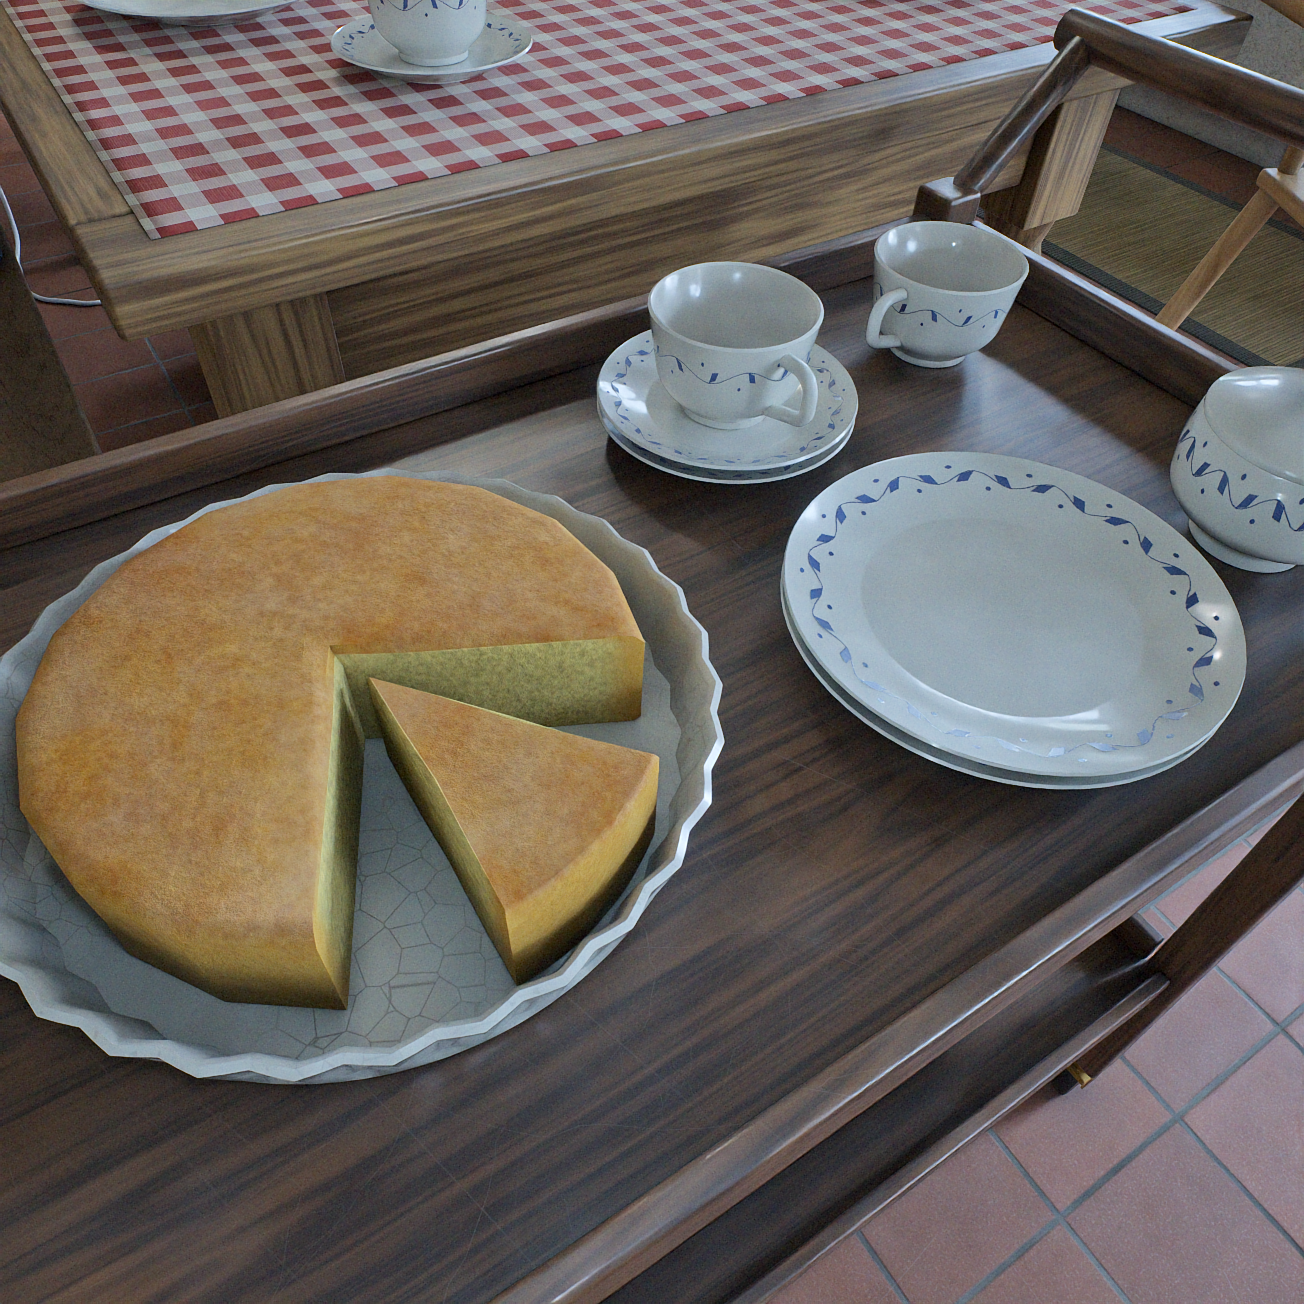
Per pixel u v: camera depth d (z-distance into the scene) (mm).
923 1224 904
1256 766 411
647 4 826
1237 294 2055
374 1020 323
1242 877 664
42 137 618
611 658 377
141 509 496
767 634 452
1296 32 2256
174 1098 312
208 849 303
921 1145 704
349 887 342
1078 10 647
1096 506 480
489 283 724
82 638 359
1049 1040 756
